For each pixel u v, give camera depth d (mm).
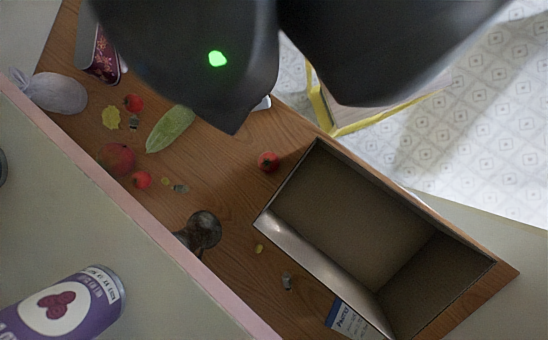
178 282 190
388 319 366
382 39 94
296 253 371
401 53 94
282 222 459
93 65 473
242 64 71
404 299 365
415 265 393
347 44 102
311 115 1280
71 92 556
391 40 93
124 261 205
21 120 229
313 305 477
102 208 207
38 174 227
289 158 468
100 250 212
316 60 124
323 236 456
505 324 352
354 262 444
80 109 599
